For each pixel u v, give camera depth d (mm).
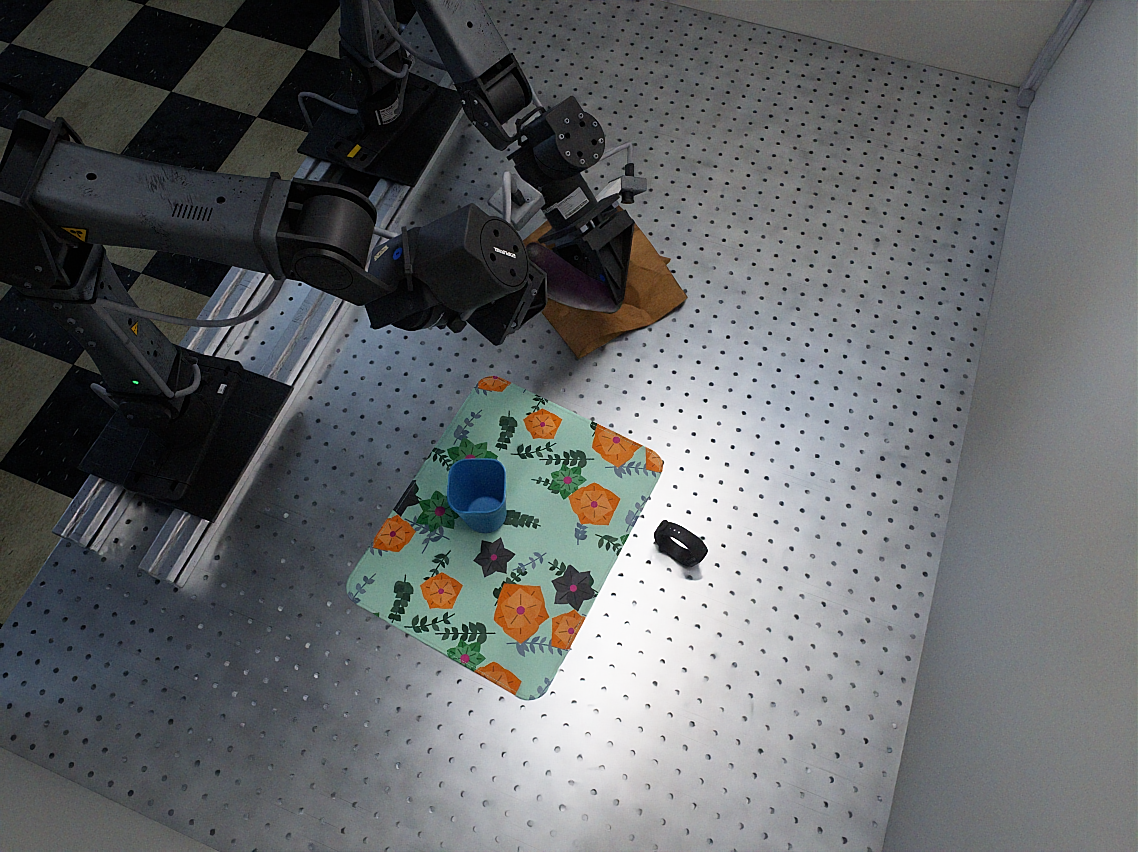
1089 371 723
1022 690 646
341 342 1090
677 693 900
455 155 1229
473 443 1018
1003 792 621
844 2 1252
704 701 885
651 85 1284
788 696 885
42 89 2503
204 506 944
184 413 924
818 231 1155
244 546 972
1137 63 862
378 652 914
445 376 1065
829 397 1041
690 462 1006
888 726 870
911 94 1265
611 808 841
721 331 1086
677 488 992
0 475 1948
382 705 890
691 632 917
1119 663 530
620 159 1219
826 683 891
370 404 1049
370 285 618
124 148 2392
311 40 2573
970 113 1245
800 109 1256
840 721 873
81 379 2058
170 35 2596
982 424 961
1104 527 607
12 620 938
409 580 945
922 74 1283
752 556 953
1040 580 679
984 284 1113
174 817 846
